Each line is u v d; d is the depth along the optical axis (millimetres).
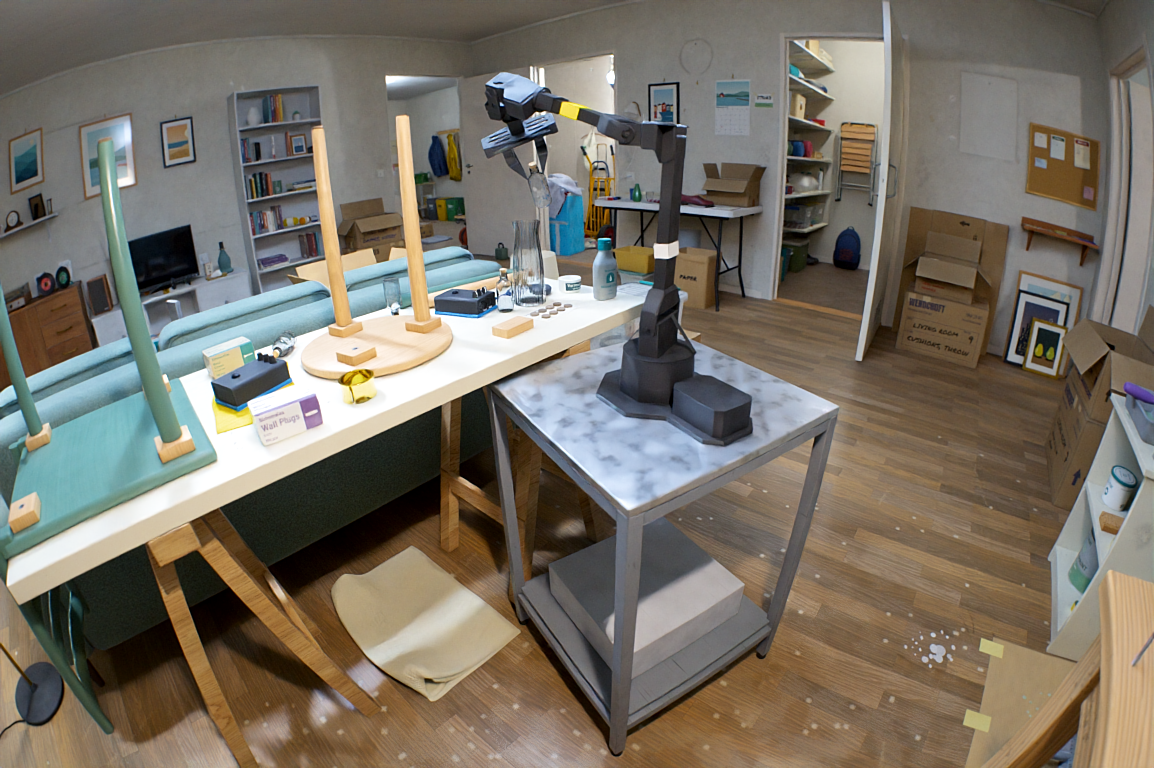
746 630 1033
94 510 475
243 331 1085
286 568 1398
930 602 1174
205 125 3324
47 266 2547
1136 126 1459
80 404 768
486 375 911
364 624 1212
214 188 3566
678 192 751
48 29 1345
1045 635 941
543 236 5378
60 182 2455
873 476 1755
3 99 1691
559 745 932
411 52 4580
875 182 4645
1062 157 2077
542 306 1234
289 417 679
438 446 1597
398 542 1539
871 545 1425
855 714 917
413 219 942
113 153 437
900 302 3128
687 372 831
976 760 701
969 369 2606
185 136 3208
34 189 2268
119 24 1933
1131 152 1574
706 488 683
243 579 693
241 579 691
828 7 2770
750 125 3514
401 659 1080
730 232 3950
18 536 378
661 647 949
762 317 3511
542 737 950
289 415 678
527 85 803
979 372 2561
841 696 970
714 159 3815
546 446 790
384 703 1009
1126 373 1094
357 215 4675
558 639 1043
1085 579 940
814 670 1052
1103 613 303
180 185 3322
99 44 2054
